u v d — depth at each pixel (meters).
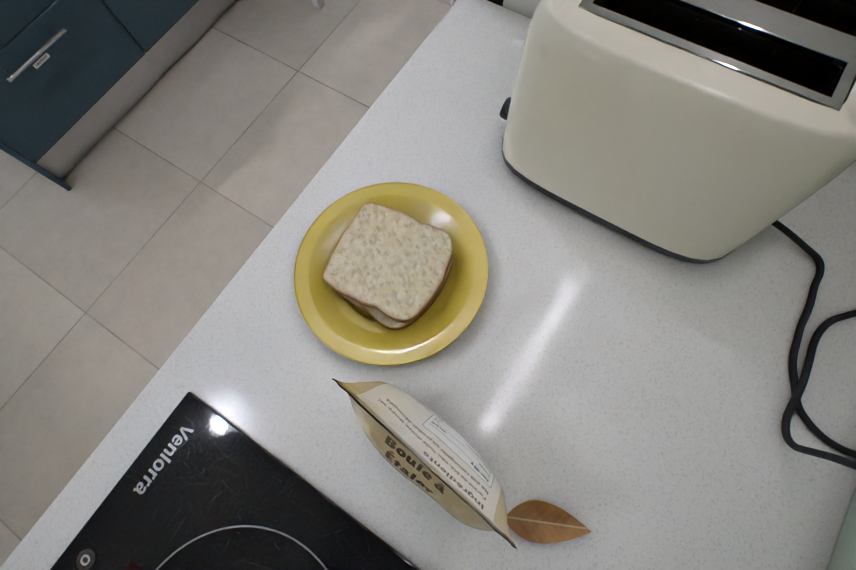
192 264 1.492
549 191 0.459
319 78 1.703
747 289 0.431
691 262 0.443
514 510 0.383
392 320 0.420
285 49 1.759
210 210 1.552
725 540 0.367
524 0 0.538
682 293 0.434
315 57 1.737
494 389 0.417
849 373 0.401
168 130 1.672
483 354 0.427
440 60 0.542
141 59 1.653
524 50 0.353
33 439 1.343
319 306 0.436
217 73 1.743
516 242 0.461
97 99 1.535
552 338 0.428
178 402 0.432
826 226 0.445
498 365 0.423
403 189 0.468
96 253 1.528
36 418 1.362
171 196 1.580
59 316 1.463
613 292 0.438
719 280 0.435
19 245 1.557
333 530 0.383
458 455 0.293
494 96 0.520
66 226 1.569
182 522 0.392
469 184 0.486
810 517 0.368
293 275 0.466
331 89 1.683
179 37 1.733
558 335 0.429
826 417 0.391
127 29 1.502
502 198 0.478
